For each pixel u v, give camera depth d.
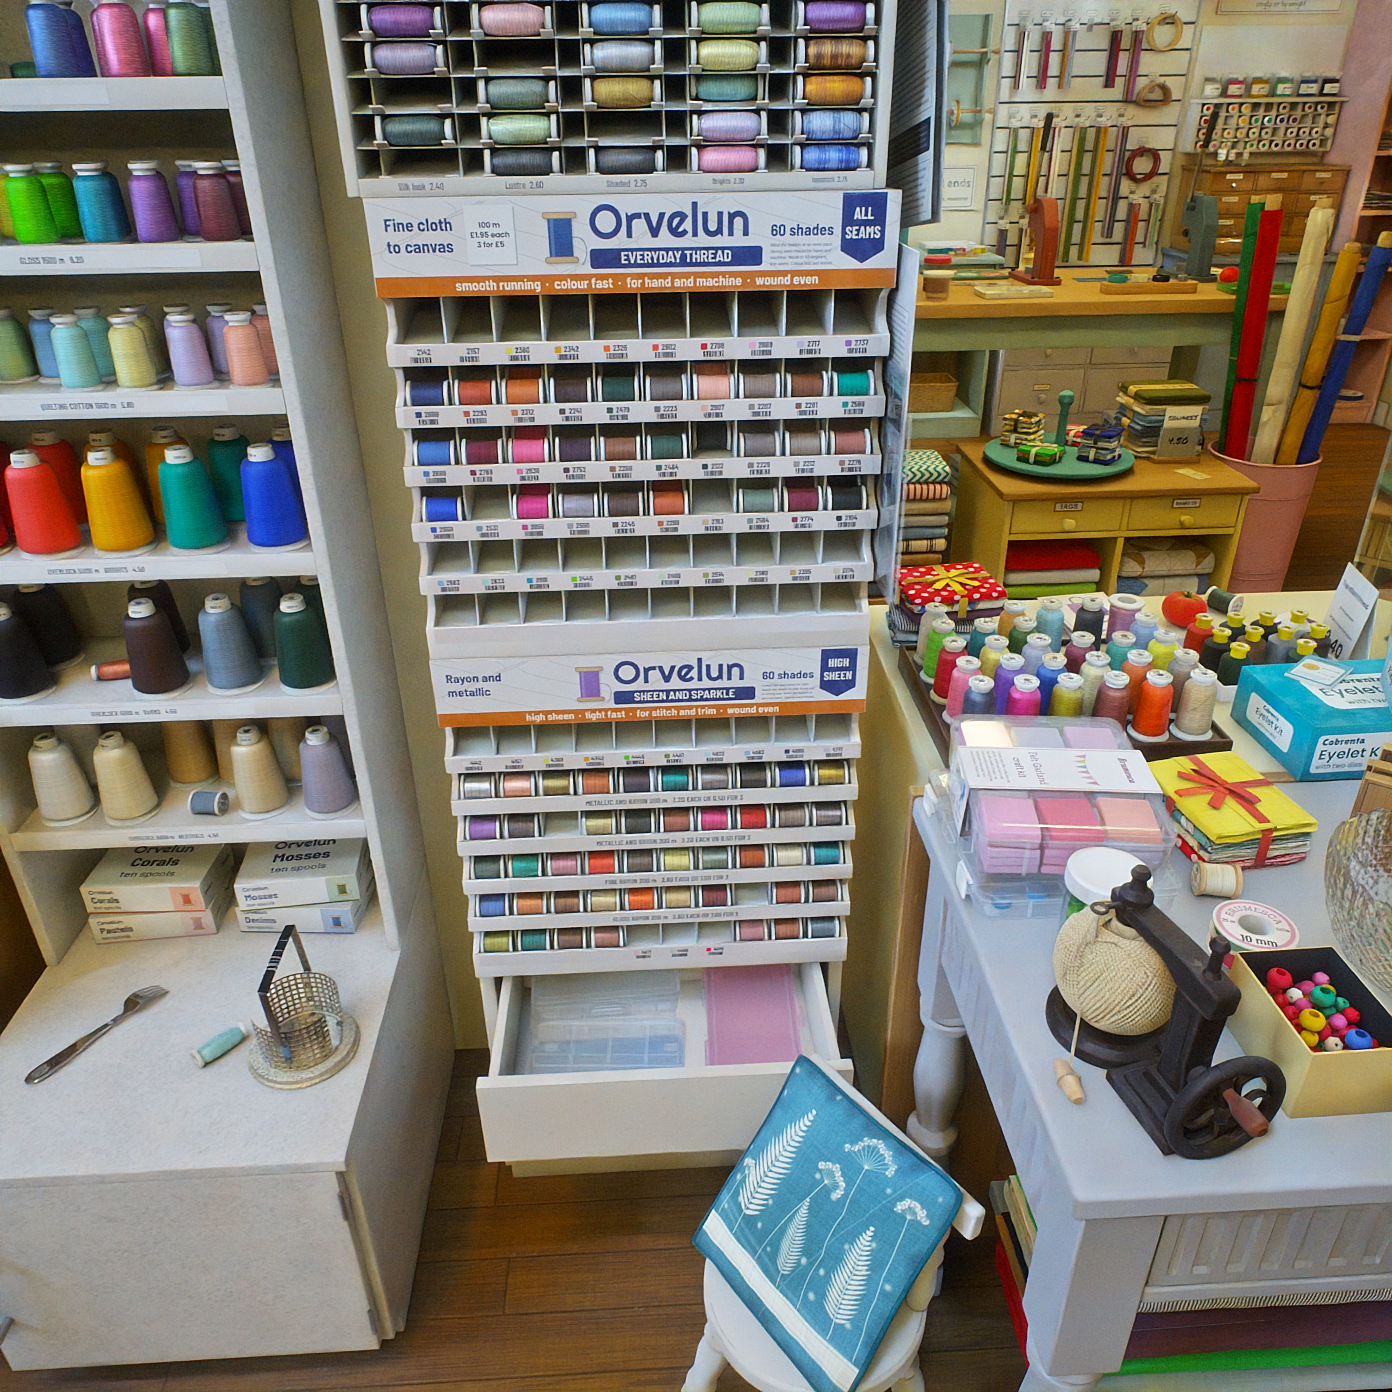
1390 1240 0.819
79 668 1.372
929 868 1.224
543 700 1.192
